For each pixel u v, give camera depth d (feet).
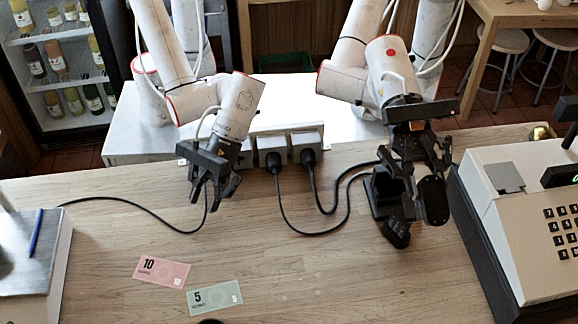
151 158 4.717
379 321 3.109
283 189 3.916
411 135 2.556
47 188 3.957
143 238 3.599
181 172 4.062
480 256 3.233
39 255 3.094
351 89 3.066
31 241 3.136
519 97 9.328
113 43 7.081
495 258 3.028
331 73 3.100
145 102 4.729
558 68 9.879
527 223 2.957
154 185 3.966
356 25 3.203
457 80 9.708
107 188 3.950
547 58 10.240
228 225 3.677
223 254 3.497
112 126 4.932
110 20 6.981
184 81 3.401
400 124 2.400
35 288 2.917
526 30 9.909
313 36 9.421
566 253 2.833
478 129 4.374
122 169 4.097
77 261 3.453
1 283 2.934
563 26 7.401
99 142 8.424
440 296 3.219
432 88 4.377
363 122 4.899
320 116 4.971
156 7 3.412
